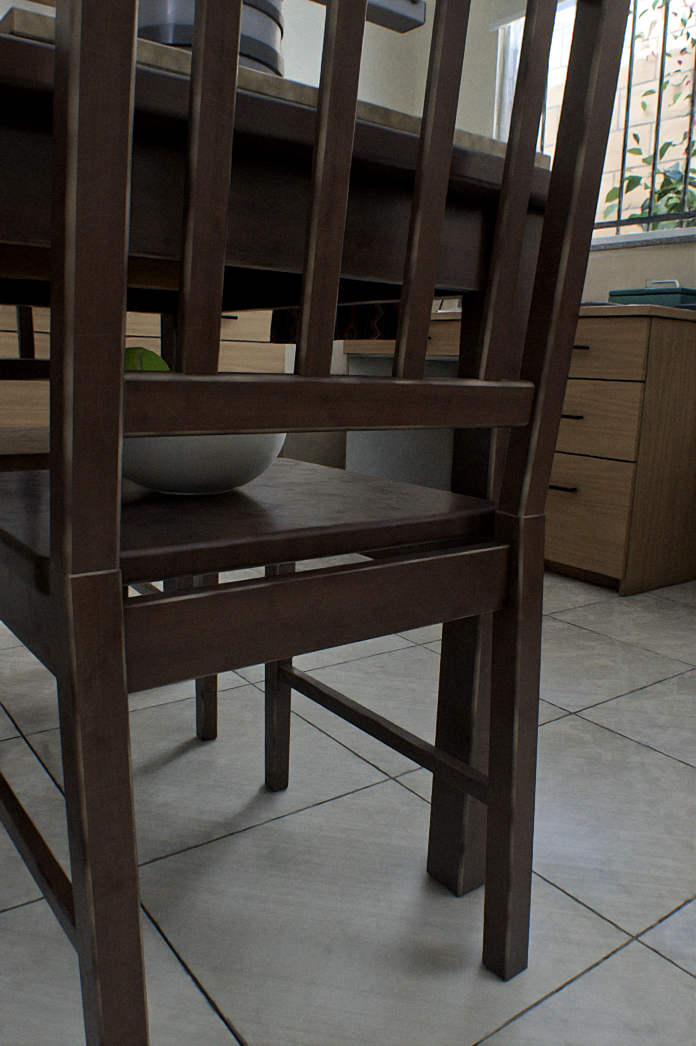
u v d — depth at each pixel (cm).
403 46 325.4
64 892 57.9
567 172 61.0
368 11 82.7
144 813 101.5
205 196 44.4
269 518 62.7
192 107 42.8
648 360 195.9
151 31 68.2
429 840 90.1
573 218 61.4
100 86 38.5
